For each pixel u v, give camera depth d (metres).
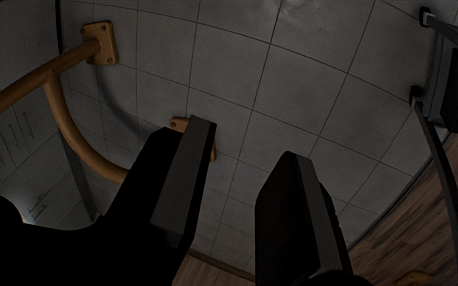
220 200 1.552
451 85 0.509
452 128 0.513
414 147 0.911
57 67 0.934
